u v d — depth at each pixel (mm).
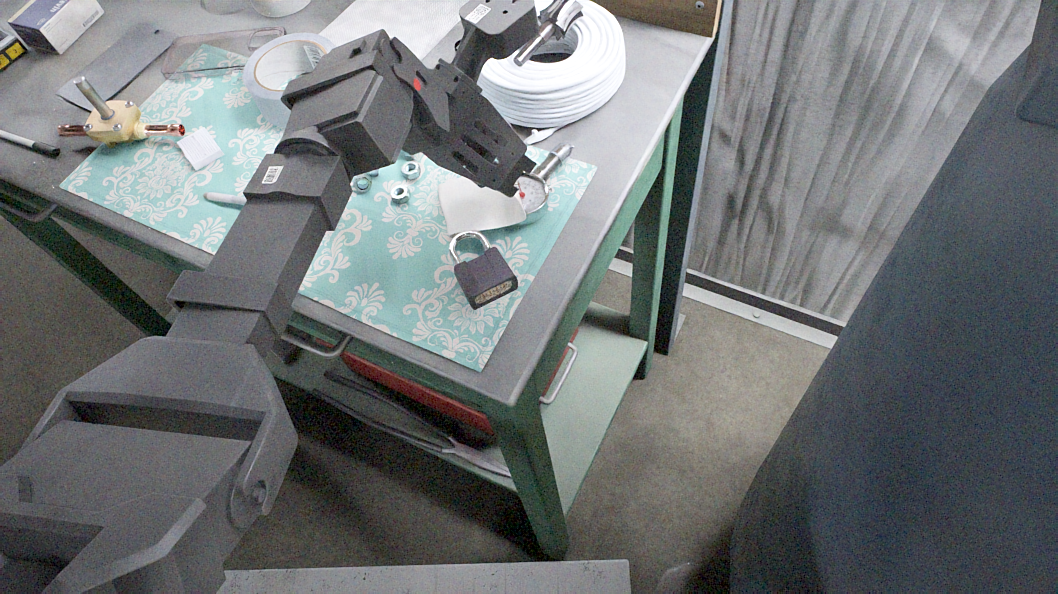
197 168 782
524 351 629
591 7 782
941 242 400
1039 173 326
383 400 1381
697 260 1606
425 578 586
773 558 778
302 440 1579
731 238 1477
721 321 1627
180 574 236
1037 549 326
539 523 1139
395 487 1502
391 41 459
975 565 379
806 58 1048
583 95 727
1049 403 307
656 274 1190
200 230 739
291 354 1454
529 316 647
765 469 916
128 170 796
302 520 1485
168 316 1547
